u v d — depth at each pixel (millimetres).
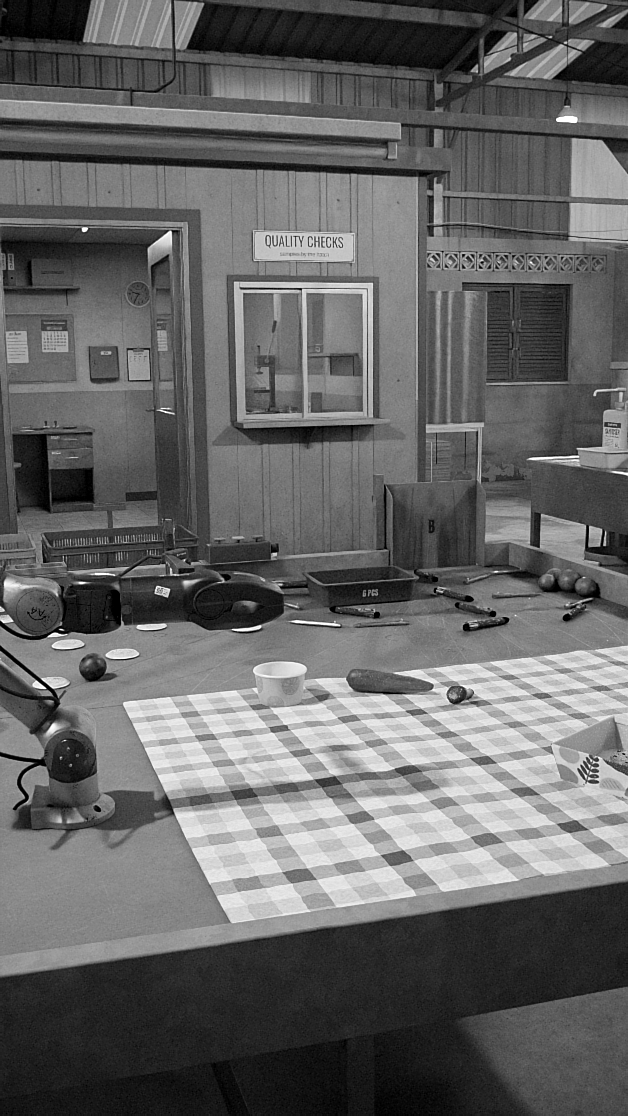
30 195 5654
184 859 1303
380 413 6496
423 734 1717
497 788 1497
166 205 5886
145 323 10189
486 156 11217
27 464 10015
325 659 2179
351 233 6236
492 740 1680
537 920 1069
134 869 1278
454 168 11129
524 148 11339
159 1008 977
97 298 10009
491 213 11346
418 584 2901
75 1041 961
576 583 2717
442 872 1247
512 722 1765
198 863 1292
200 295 6021
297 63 10365
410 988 1044
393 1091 1923
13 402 9928
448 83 10970
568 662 2118
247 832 1367
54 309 9903
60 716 1396
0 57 9577
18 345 9842
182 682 2033
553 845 1316
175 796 1480
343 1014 1029
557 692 1927
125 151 5644
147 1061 983
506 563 3156
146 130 2070
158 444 7066
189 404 6102
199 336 6059
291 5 9270
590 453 4527
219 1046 1000
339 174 6164
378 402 6470
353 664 2140
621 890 1089
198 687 2000
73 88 1993
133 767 1605
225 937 991
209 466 6215
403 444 6579
